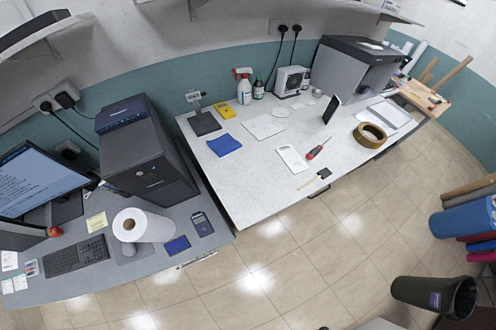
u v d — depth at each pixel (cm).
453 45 120.2
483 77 107.3
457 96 156.5
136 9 33.7
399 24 167.2
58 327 64.2
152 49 48.0
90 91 48.5
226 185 58.9
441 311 43.6
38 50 23.0
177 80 64.1
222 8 44.7
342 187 151.1
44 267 46.2
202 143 69.9
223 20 49.2
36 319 61.3
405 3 133.4
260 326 87.0
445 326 50.4
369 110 84.8
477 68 108.6
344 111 83.4
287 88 81.8
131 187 43.0
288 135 72.5
